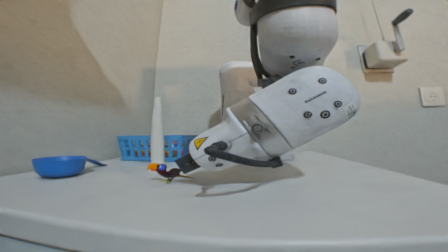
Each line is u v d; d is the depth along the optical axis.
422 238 0.068
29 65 0.241
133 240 0.086
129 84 0.500
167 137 0.366
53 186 0.163
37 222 0.095
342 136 0.545
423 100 0.511
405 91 0.529
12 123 0.219
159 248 0.083
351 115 0.142
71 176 0.212
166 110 0.631
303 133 0.146
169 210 0.118
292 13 0.143
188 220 0.103
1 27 0.201
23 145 0.232
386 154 0.519
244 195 0.151
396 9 0.558
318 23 0.139
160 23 0.677
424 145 0.503
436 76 0.518
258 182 0.195
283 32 0.149
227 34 0.633
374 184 0.157
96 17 0.365
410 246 0.068
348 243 0.073
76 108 0.328
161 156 0.325
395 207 0.103
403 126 0.520
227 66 0.423
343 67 0.566
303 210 0.112
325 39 0.146
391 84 0.538
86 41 0.345
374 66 0.521
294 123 0.141
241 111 0.156
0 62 0.204
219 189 0.172
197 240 0.082
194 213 0.114
